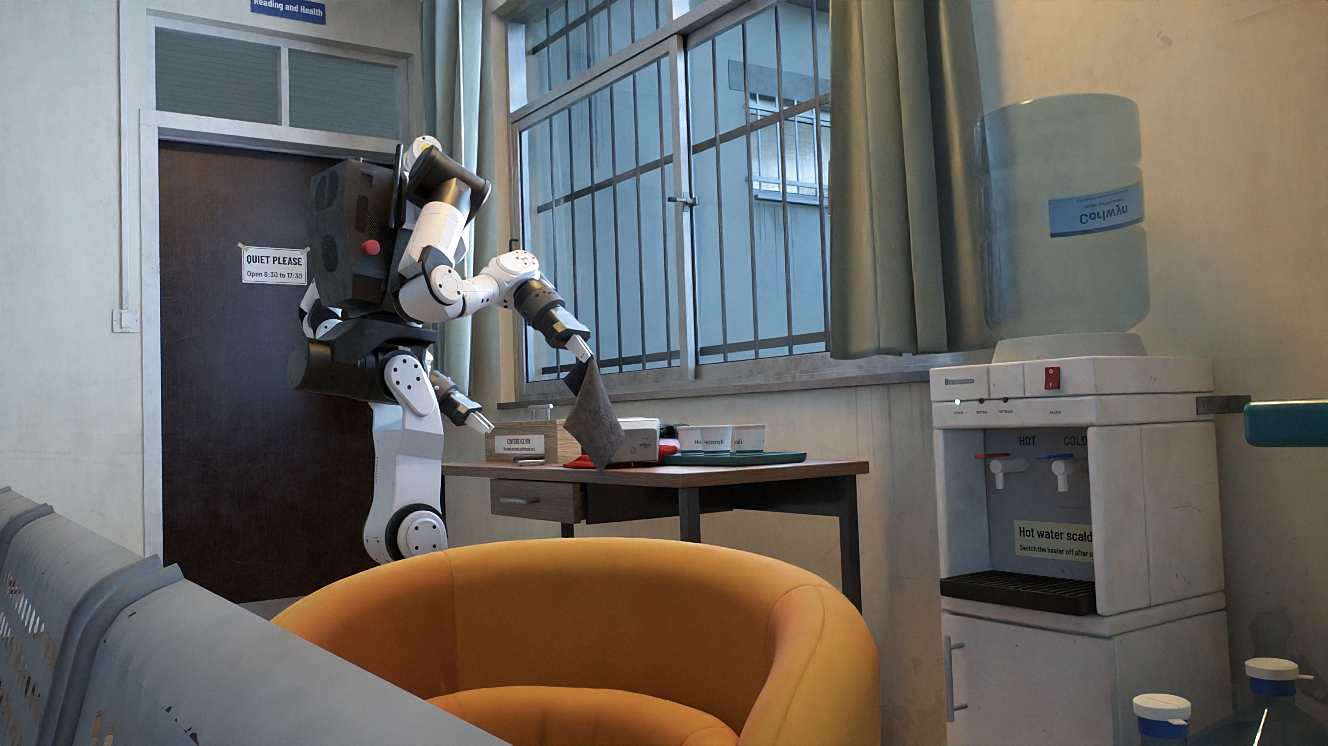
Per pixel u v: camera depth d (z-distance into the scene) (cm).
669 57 325.7
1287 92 172.0
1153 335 190.8
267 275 445.2
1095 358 160.0
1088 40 201.4
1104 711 158.4
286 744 24.2
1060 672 164.5
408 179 229.0
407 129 474.2
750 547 284.2
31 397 381.5
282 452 444.4
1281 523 172.8
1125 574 161.0
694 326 322.1
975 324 213.2
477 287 217.3
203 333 429.9
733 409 290.1
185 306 426.7
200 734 28.5
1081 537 174.2
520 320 407.5
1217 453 181.4
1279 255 173.0
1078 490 174.7
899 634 240.7
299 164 455.4
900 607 240.4
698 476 206.6
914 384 237.0
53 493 383.5
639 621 150.2
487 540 417.5
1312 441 109.3
